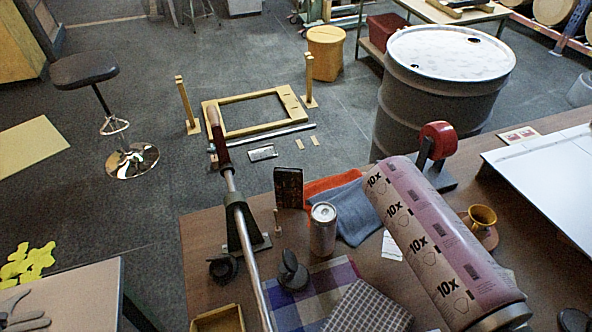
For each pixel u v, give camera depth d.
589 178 0.915
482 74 1.579
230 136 2.553
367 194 0.788
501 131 1.218
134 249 1.895
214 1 4.736
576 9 3.152
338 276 0.831
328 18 3.727
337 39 2.882
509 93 2.938
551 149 1.000
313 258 0.868
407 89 1.664
